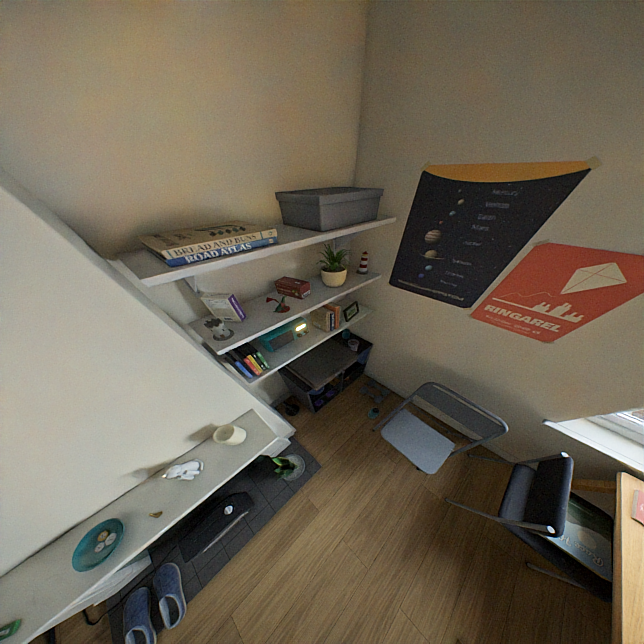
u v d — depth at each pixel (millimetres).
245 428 767
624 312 581
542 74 426
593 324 643
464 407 1035
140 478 625
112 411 413
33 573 497
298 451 1493
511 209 590
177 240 437
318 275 1041
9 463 345
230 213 604
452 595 997
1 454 328
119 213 455
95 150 384
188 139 454
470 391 1229
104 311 299
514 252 650
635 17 341
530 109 462
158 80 382
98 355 331
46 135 344
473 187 611
